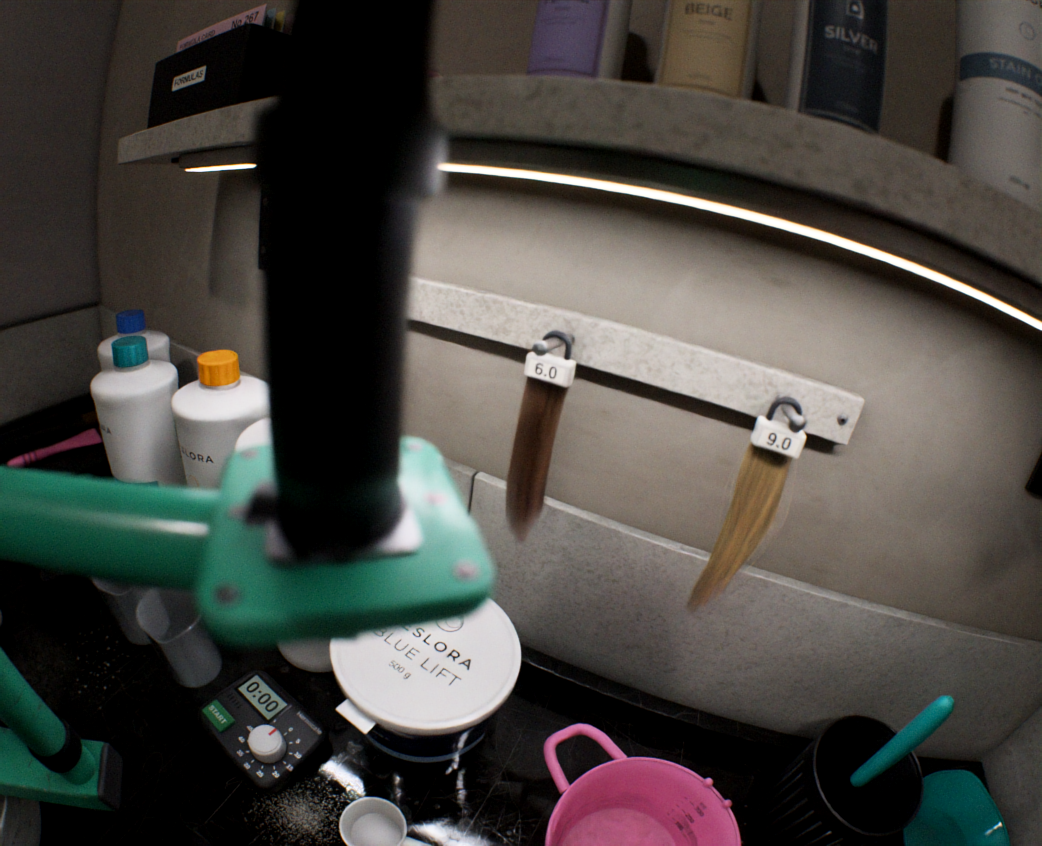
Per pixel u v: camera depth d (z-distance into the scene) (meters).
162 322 0.507
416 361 0.343
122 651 0.280
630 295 0.264
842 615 0.251
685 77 0.149
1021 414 0.174
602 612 0.332
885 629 0.238
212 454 0.303
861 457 0.231
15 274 0.436
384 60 0.054
